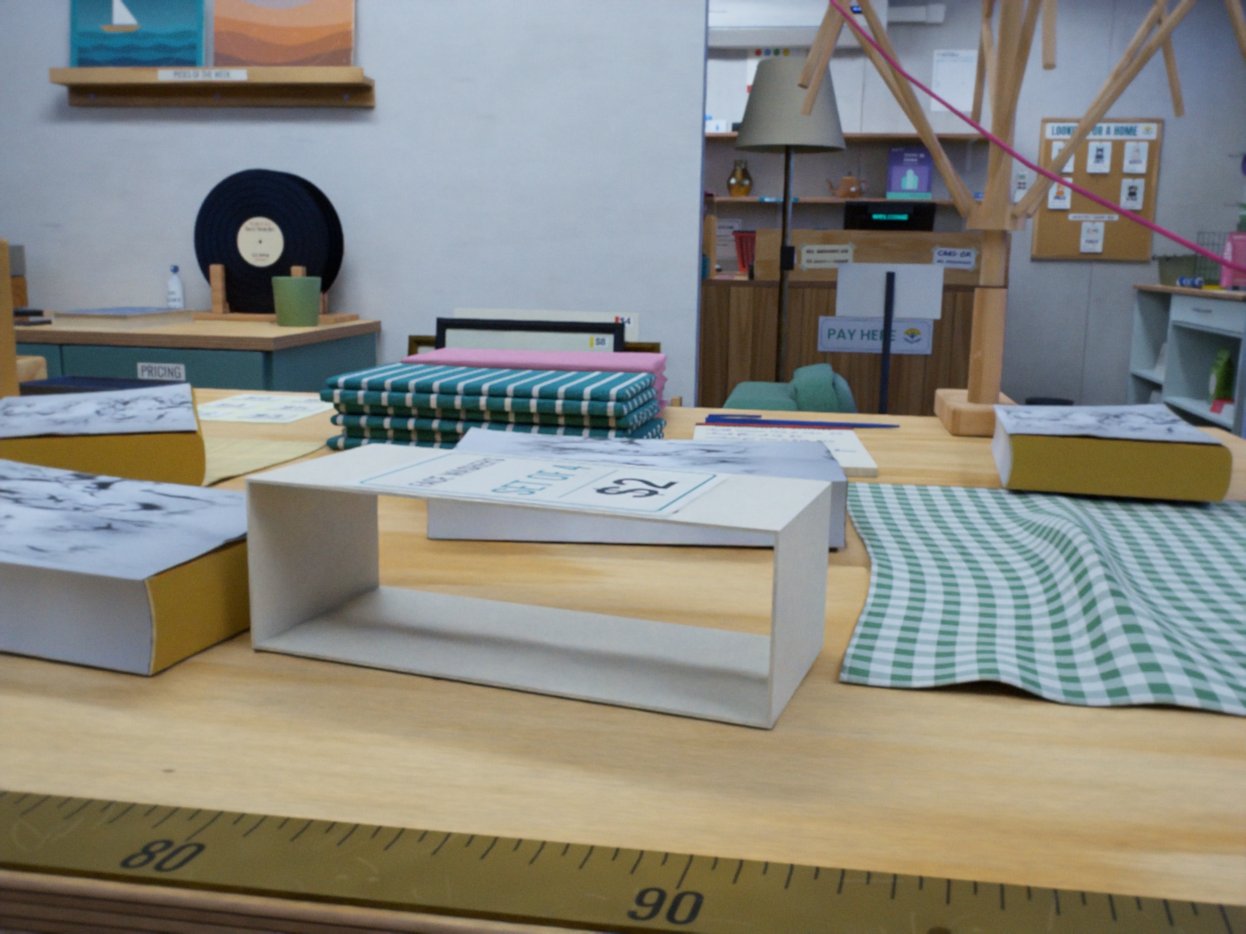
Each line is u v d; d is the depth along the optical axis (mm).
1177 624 399
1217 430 870
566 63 2479
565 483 349
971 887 229
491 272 2581
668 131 2472
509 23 2482
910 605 416
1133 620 370
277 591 367
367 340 2571
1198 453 584
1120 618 372
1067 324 6174
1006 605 419
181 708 314
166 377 2139
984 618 404
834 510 490
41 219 2717
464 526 499
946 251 4382
